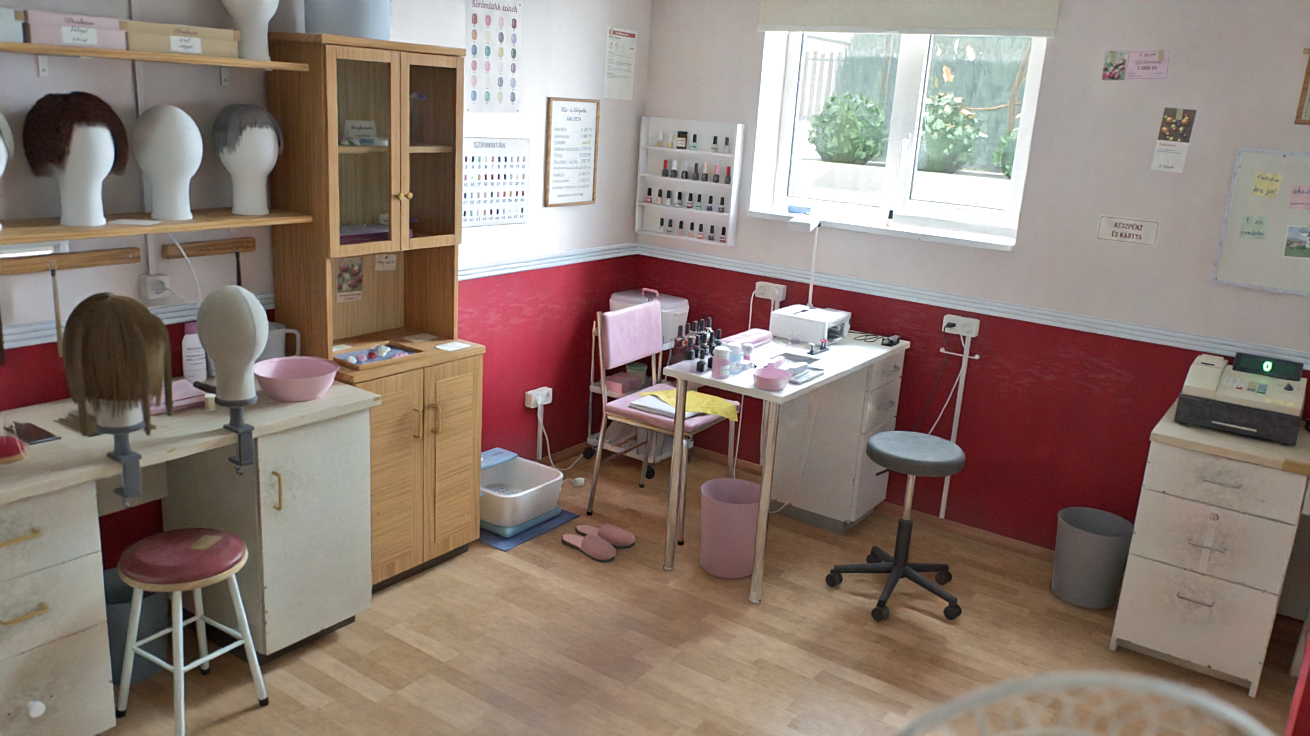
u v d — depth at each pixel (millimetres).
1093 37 3495
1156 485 3083
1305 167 3198
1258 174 3274
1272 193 3261
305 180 2990
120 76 2686
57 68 2555
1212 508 3004
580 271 4474
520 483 4106
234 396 2508
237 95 2970
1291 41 3171
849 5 3963
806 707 2851
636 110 4574
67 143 2403
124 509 2940
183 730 2493
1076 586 3537
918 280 4015
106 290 2769
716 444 4726
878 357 3791
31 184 2560
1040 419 3833
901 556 3499
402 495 3273
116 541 2939
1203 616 3072
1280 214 3259
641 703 2819
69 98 2421
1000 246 3776
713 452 4738
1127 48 3440
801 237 4280
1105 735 2811
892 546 3943
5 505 2151
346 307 3418
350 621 3129
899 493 4227
